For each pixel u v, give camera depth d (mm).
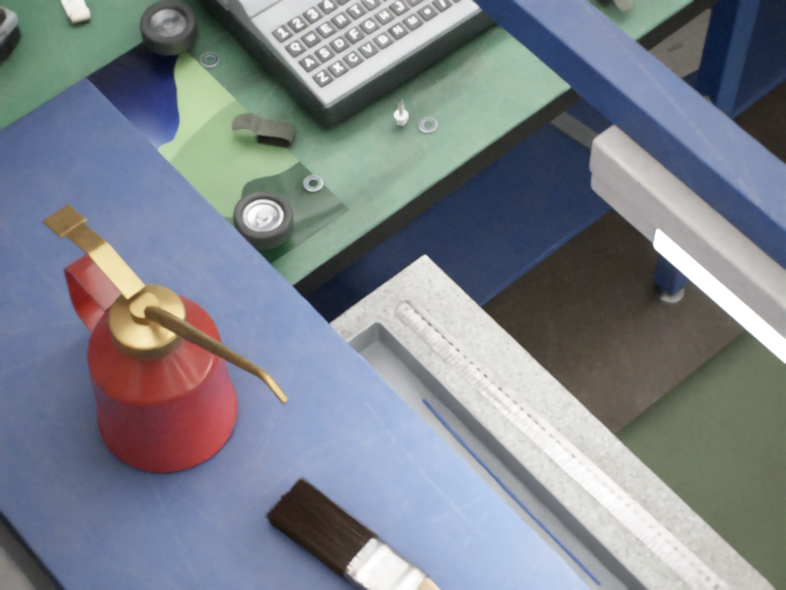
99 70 2040
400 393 1846
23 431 1098
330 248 1917
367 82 1973
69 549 1058
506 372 1862
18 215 1178
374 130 1996
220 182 1961
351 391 1110
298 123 2001
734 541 2630
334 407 1105
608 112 997
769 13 2923
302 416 1102
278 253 1913
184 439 1058
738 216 955
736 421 2729
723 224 966
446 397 1821
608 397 2757
